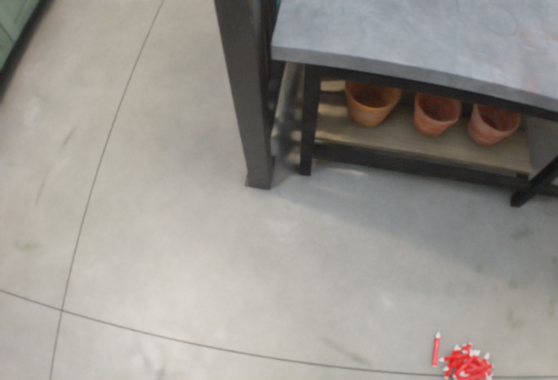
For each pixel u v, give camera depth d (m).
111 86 1.469
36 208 1.308
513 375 1.127
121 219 1.297
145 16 1.586
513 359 1.145
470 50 0.743
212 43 1.529
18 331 1.163
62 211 1.305
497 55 0.741
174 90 1.458
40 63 1.520
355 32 0.750
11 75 1.506
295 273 1.245
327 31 0.750
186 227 1.290
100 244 1.269
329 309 1.209
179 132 1.400
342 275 1.243
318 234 1.285
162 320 1.194
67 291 1.215
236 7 0.631
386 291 1.226
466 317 1.195
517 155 1.192
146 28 1.563
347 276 1.242
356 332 1.186
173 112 1.427
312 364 1.155
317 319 1.199
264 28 1.057
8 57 1.502
